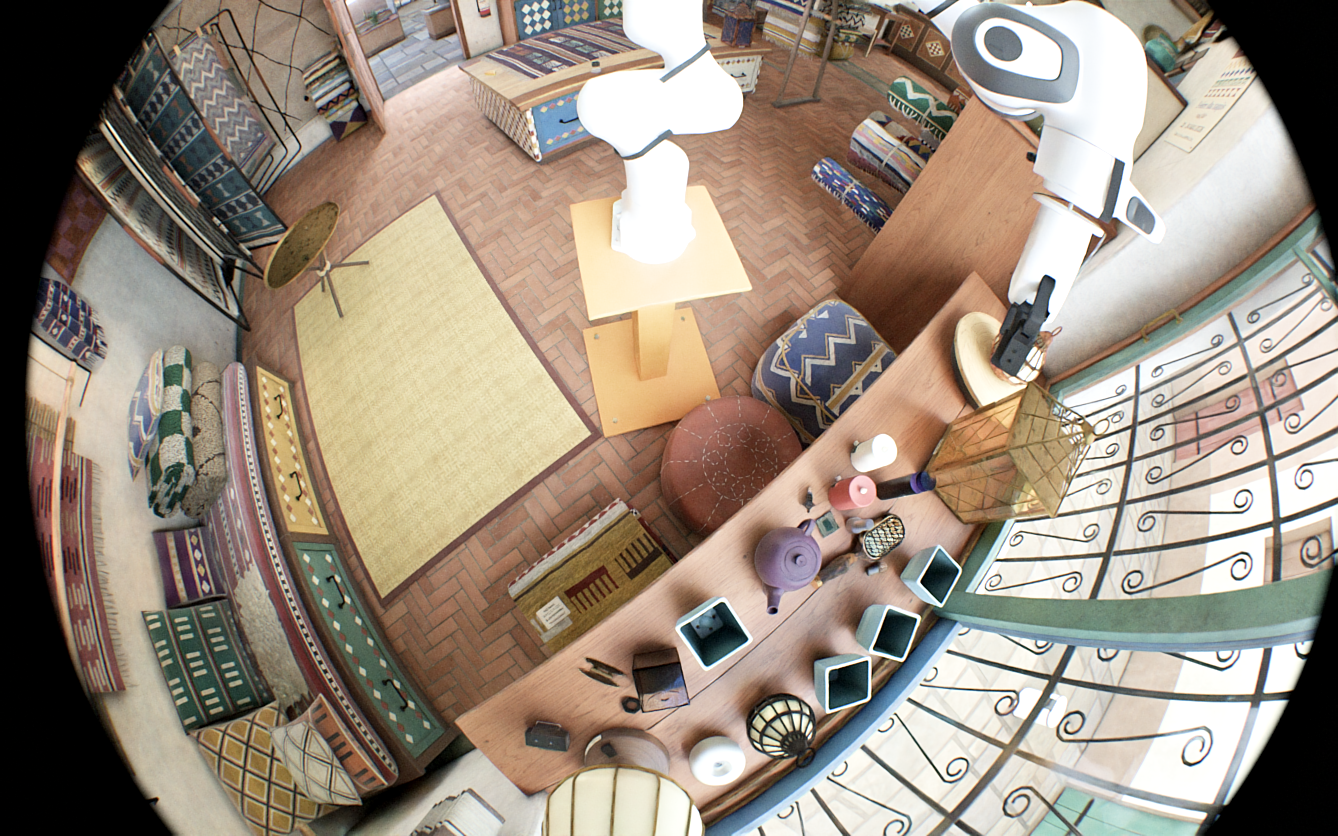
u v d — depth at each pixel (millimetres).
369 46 2455
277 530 753
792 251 1681
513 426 1295
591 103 396
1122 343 540
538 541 1193
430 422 1260
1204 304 244
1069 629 284
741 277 755
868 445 636
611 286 717
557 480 1263
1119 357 538
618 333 1439
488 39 2234
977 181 773
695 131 479
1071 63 83
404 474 1188
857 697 492
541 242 1560
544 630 834
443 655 1013
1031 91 126
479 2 1727
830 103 2332
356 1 2312
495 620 1089
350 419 1215
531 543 1189
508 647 1064
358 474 1156
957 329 768
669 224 664
